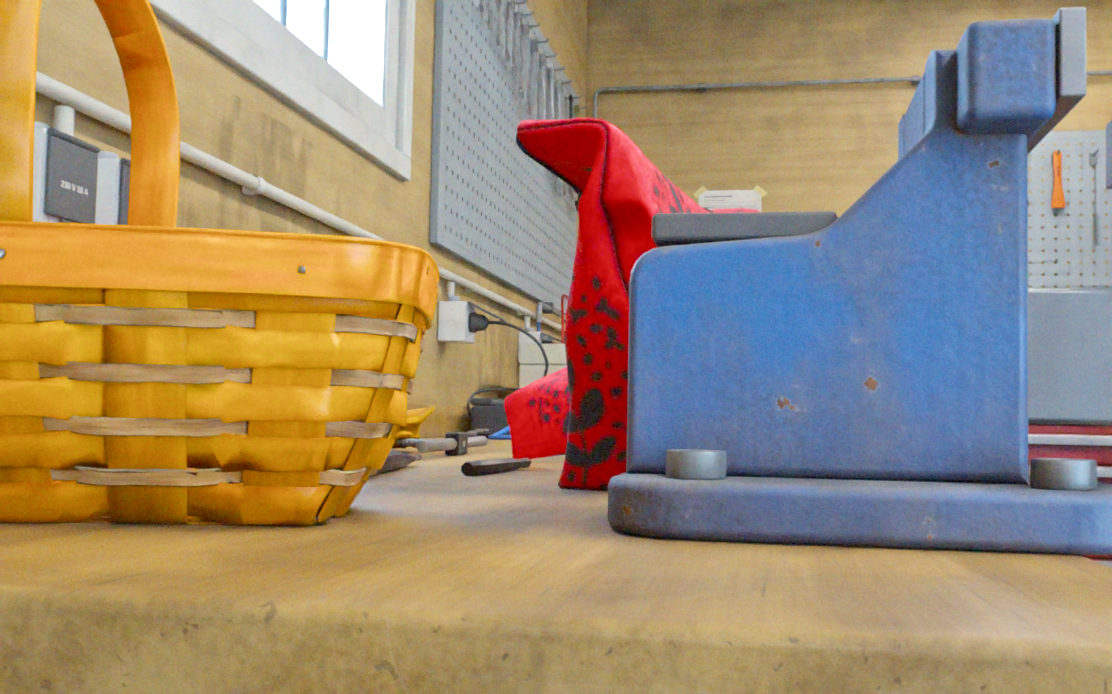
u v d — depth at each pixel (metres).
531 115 2.844
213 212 1.245
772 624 0.198
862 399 0.359
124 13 0.430
